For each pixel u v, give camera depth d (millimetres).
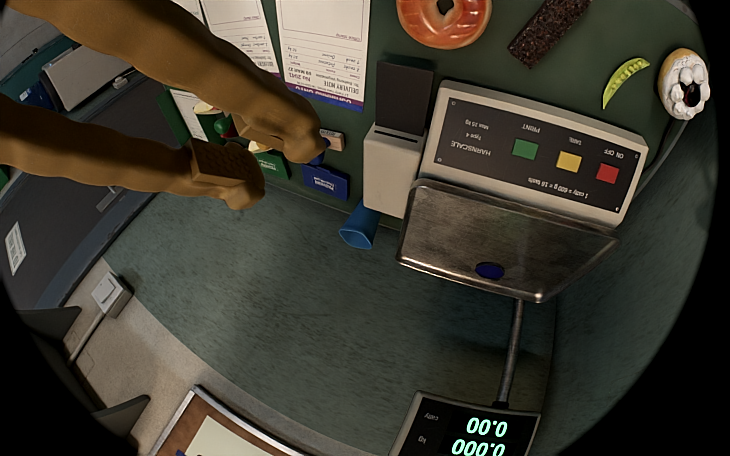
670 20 139
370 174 402
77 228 622
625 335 203
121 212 657
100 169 61
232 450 266
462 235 368
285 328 471
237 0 378
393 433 312
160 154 82
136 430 245
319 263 581
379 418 336
